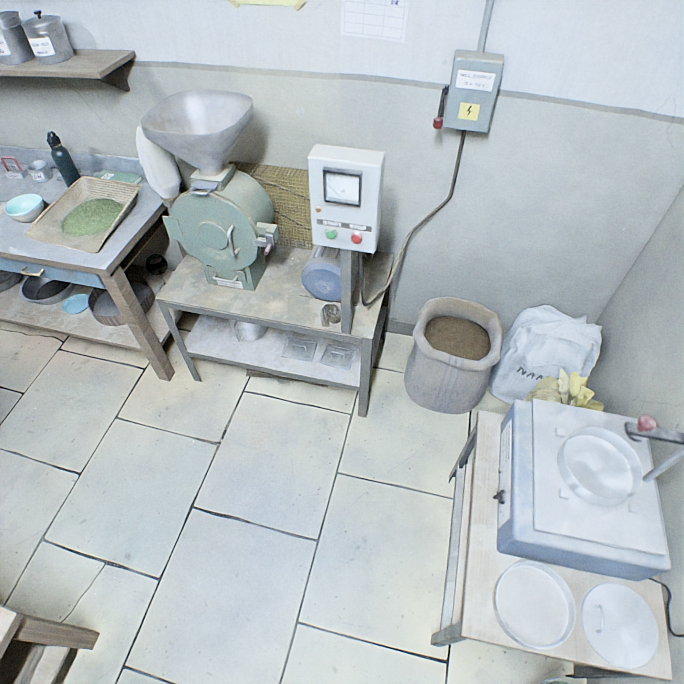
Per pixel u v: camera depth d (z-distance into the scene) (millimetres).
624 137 1367
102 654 1465
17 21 1407
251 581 1630
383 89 1446
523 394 2024
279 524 1767
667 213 1510
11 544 1695
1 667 1251
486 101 1317
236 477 1892
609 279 1801
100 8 1432
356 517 1786
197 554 1690
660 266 1505
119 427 2041
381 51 1355
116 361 2293
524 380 1972
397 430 2037
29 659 1270
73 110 1780
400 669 1451
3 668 1249
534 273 1876
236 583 1625
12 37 1413
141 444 1988
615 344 1755
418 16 1255
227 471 1909
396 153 1613
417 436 2017
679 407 1255
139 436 2013
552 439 1166
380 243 1957
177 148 1251
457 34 1267
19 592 1583
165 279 2357
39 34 1374
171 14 1403
